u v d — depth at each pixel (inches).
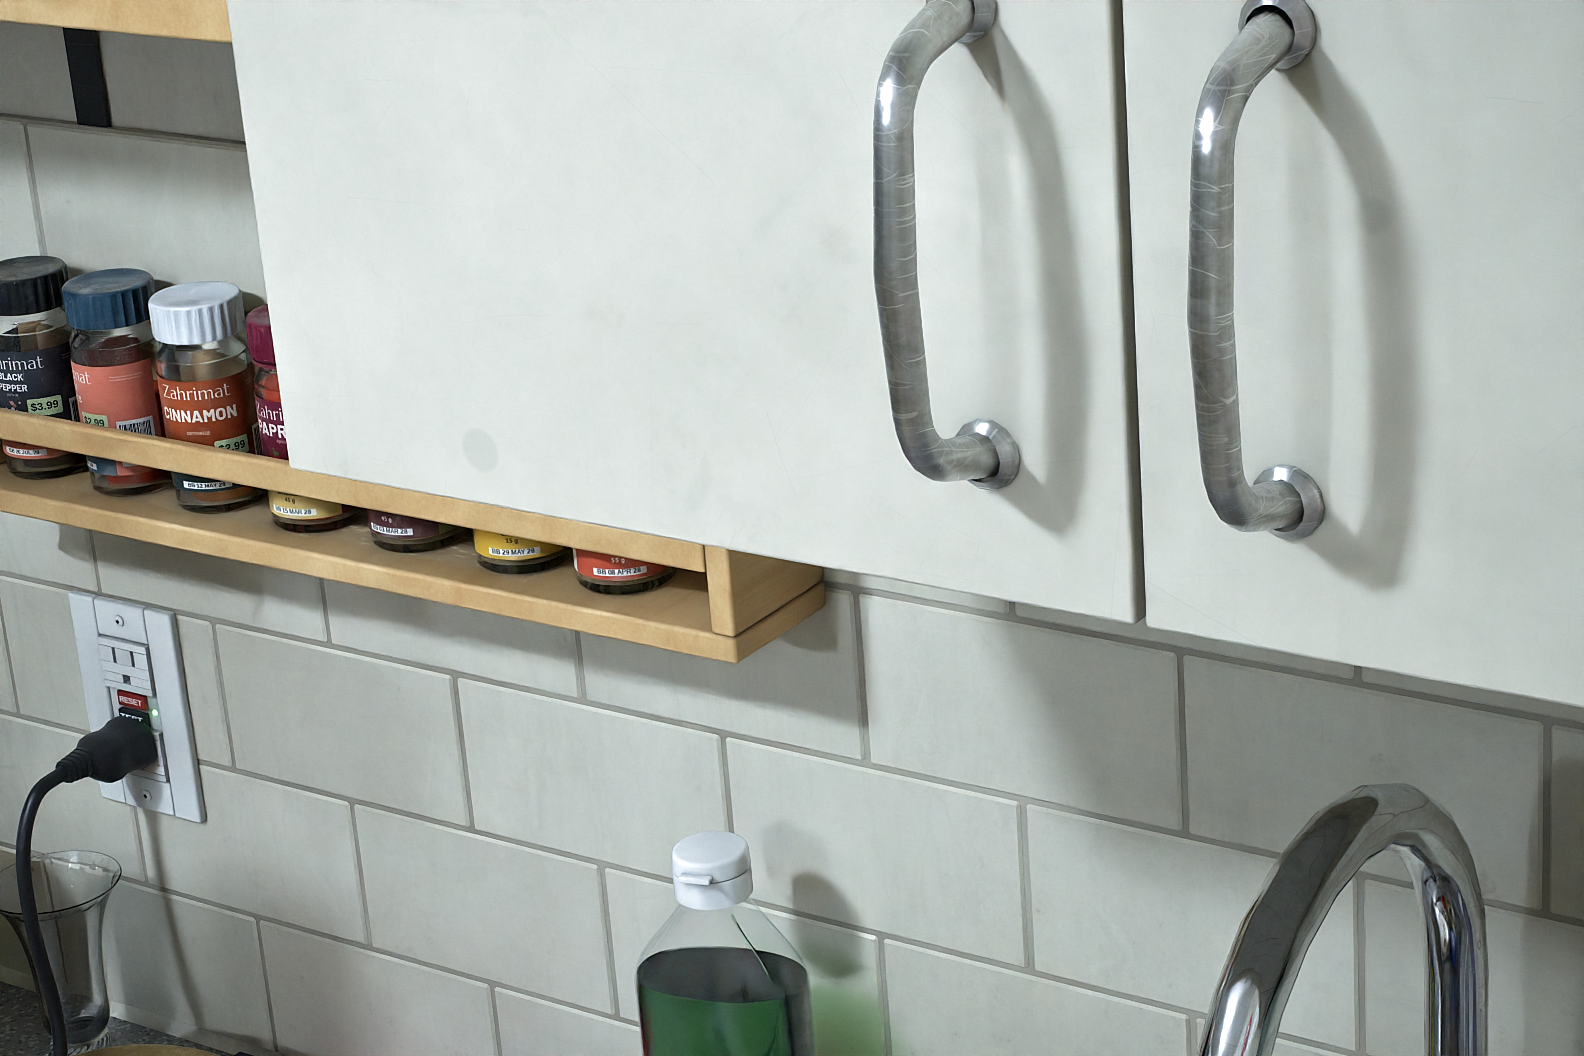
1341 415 34.48
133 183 61.53
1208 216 32.55
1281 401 34.83
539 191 39.53
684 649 54.14
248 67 41.50
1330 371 34.38
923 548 38.15
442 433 41.79
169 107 60.72
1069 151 35.23
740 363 38.72
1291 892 42.47
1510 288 32.92
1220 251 32.65
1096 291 35.64
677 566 53.62
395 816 63.51
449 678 61.38
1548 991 50.35
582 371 40.13
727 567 53.05
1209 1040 41.88
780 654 56.63
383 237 41.20
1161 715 52.61
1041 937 55.55
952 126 35.94
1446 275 33.26
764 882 58.67
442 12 39.42
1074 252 35.62
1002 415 36.89
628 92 38.27
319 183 41.50
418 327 41.40
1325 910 42.68
